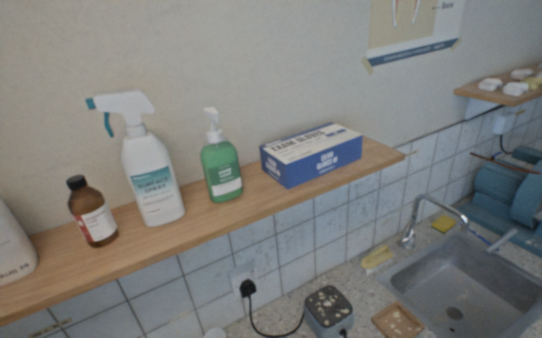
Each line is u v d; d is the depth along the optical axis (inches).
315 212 39.64
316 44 30.24
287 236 38.88
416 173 47.63
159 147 21.73
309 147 28.01
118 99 19.51
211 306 37.31
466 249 50.02
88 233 21.52
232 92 28.00
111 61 22.44
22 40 19.62
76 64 21.50
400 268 45.98
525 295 43.61
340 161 29.32
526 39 48.49
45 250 22.73
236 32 25.98
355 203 43.07
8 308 18.36
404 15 34.17
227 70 26.94
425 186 50.59
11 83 20.22
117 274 20.49
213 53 25.76
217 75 26.68
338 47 31.66
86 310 29.15
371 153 31.65
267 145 29.26
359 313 40.21
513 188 48.49
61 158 23.42
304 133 31.00
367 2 31.15
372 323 38.85
